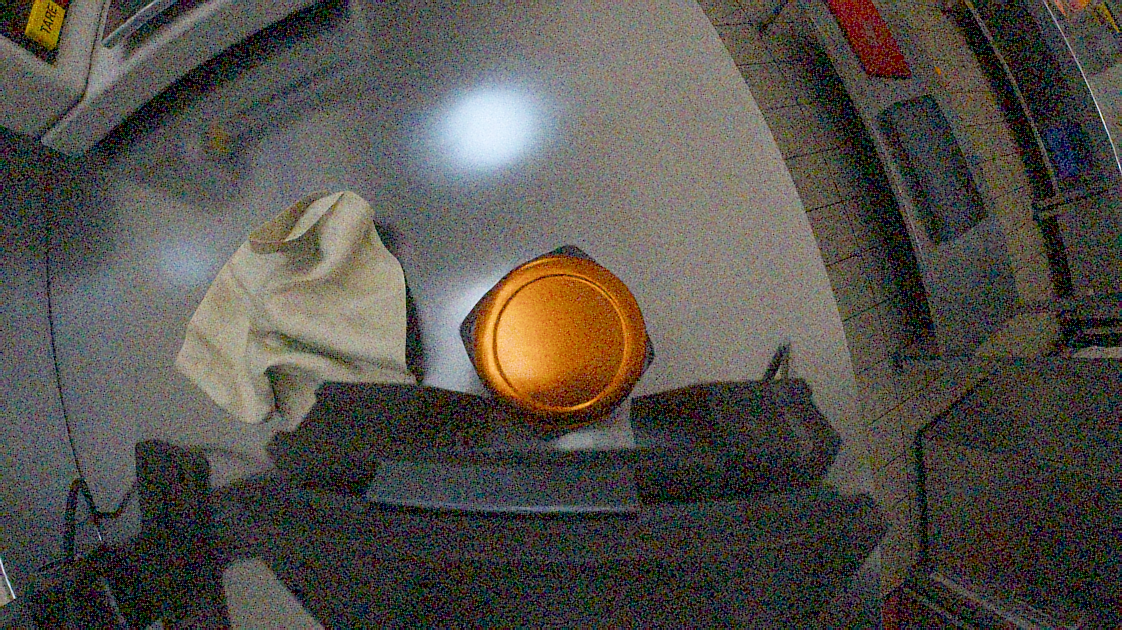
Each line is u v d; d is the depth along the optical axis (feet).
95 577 0.401
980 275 3.193
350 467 0.200
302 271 0.651
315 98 0.790
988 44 4.454
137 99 0.680
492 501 0.174
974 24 4.458
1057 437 2.121
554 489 0.181
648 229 0.811
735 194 0.825
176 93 0.771
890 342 3.936
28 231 0.649
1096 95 1.032
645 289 0.805
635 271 0.806
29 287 0.646
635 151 0.818
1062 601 1.648
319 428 0.232
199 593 0.673
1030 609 1.911
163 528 0.657
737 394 0.249
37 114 0.480
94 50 0.562
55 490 0.600
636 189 0.814
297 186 0.780
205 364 0.595
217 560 0.728
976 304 3.170
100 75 0.562
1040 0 1.069
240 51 0.786
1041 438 2.278
